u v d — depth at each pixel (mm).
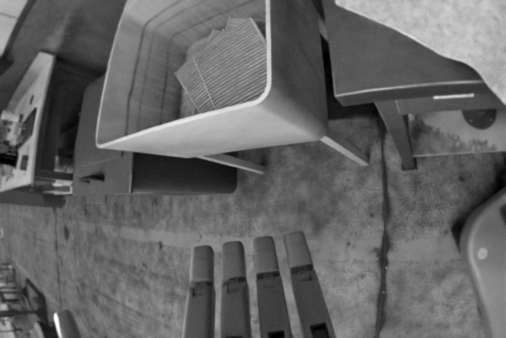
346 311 1159
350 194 1211
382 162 1148
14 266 4743
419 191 1052
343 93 343
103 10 896
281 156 1404
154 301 1809
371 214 1154
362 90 329
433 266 984
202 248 186
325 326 129
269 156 1439
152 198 1882
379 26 318
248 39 724
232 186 1487
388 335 1040
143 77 874
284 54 506
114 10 914
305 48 626
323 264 1243
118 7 900
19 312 2794
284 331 128
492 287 567
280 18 505
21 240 4169
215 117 522
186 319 141
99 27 1007
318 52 728
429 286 981
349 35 341
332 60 353
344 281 1183
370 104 1190
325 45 1253
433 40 274
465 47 239
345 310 1162
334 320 1181
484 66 226
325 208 1265
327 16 360
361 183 1189
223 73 764
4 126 1829
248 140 739
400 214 1087
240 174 1520
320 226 1269
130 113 836
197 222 1647
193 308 148
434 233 1000
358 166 1202
